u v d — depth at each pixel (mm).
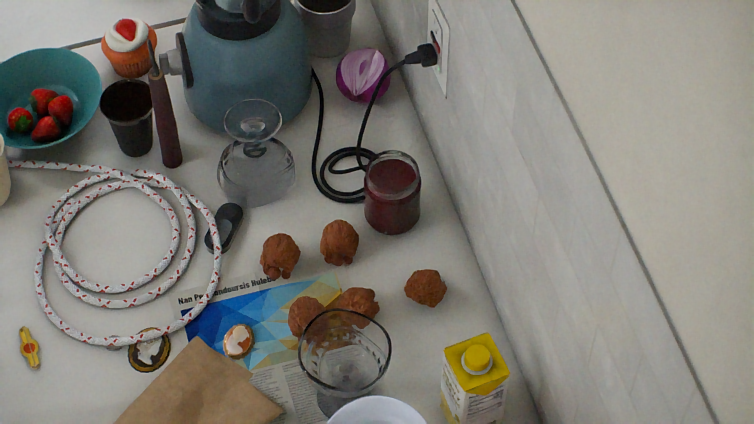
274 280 1599
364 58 1741
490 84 1371
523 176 1333
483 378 1383
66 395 1507
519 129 1308
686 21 876
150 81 1568
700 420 1007
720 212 896
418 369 1528
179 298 1584
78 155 1710
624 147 1049
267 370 1527
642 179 1027
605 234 1131
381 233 1638
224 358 1534
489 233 1522
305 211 1658
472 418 1431
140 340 1536
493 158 1429
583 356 1274
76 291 1578
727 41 823
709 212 914
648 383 1107
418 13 1605
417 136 1726
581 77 1108
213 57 1630
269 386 1515
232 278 1600
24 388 1511
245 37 1619
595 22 1045
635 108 1006
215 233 1611
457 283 1596
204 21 1620
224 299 1583
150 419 1473
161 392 1491
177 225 1635
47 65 1757
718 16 826
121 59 1743
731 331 922
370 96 1721
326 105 1757
